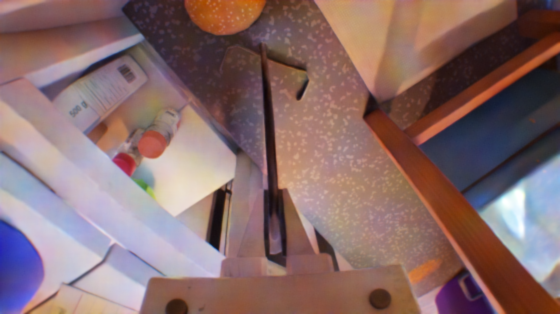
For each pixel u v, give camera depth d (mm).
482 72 369
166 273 219
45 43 185
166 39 309
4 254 143
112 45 280
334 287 76
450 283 634
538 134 274
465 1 311
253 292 75
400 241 530
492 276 156
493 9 314
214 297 73
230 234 343
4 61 148
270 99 147
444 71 364
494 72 301
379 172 438
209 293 74
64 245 166
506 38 345
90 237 177
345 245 514
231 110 363
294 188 435
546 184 261
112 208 181
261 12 307
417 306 70
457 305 580
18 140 148
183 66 328
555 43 270
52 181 165
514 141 290
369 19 317
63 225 163
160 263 212
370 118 373
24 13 157
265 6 304
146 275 203
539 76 324
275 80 350
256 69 340
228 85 346
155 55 427
